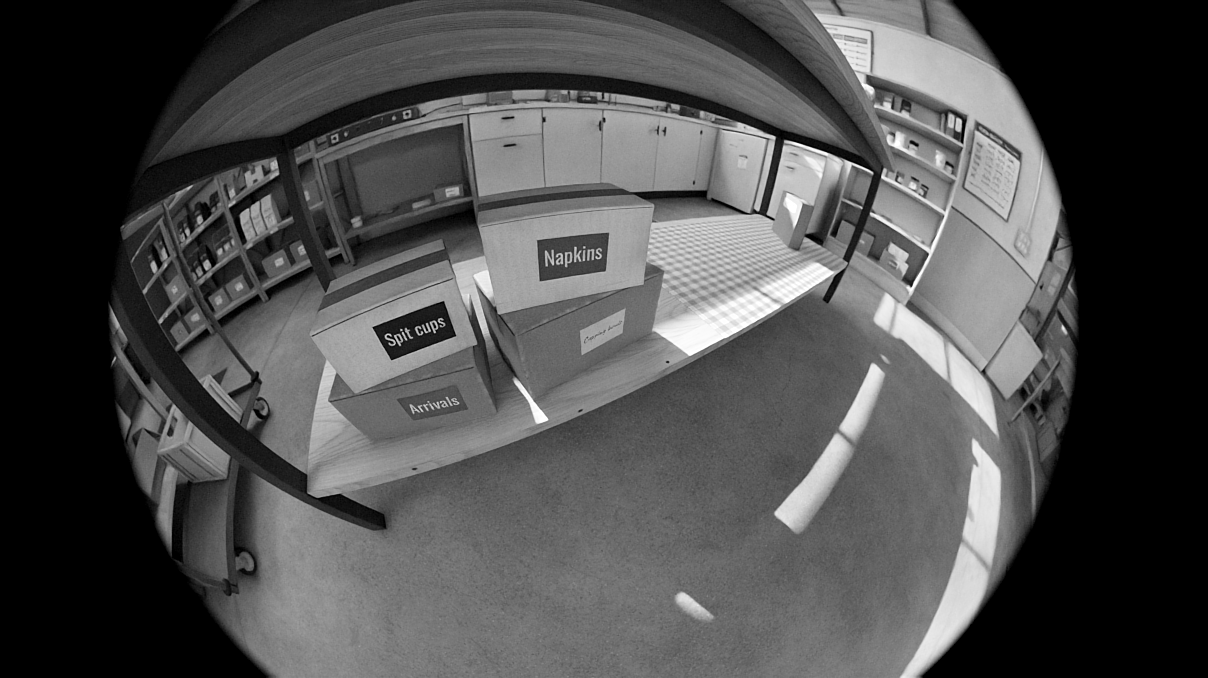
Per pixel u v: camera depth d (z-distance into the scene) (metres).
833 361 0.891
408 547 0.404
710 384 0.830
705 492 0.563
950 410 0.546
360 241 1.811
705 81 0.522
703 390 0.813
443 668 0.175
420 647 0.204
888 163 0.555
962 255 0.757
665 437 0.692
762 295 0.729
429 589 0.335
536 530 0.495
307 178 1.211
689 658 0.236
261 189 0.916
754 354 0.933
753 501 0.526
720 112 0.876
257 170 0.713
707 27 0.149
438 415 0.376
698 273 0.805
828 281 1.455
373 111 0.403
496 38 0.264
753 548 0.430
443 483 0.555
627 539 0.484
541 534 0.488
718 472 0.602
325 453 0.308
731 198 2.471
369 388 0.297
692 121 2.050
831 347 0.957
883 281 1.469
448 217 2.132
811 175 1.617
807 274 0.871
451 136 1.754
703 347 0.561
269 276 1.165
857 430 0.629
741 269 0.848
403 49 0.202
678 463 0.631
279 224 1.010
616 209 0.342
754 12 0.126
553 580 0.404
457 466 0.598
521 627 0.307
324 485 0.263
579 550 0.463
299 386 0.692
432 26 0.165
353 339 0.250
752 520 0.487
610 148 1.954
